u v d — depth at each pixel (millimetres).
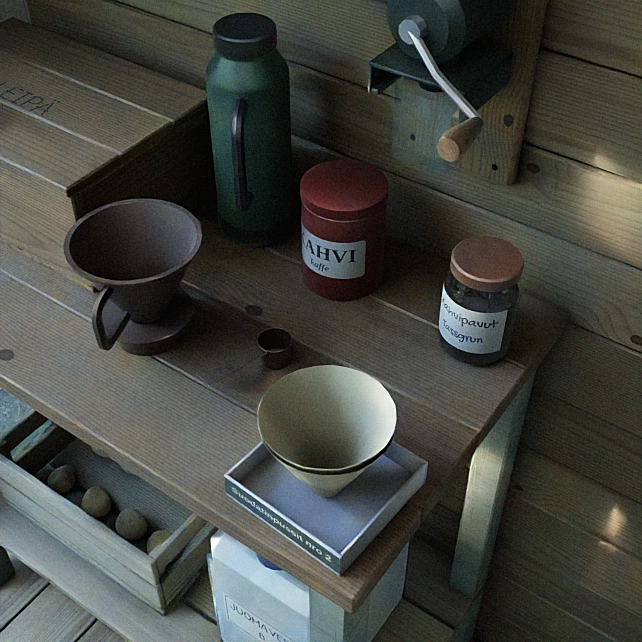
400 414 908
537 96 889
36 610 1622
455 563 1368
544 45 853
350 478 762
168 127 1030
